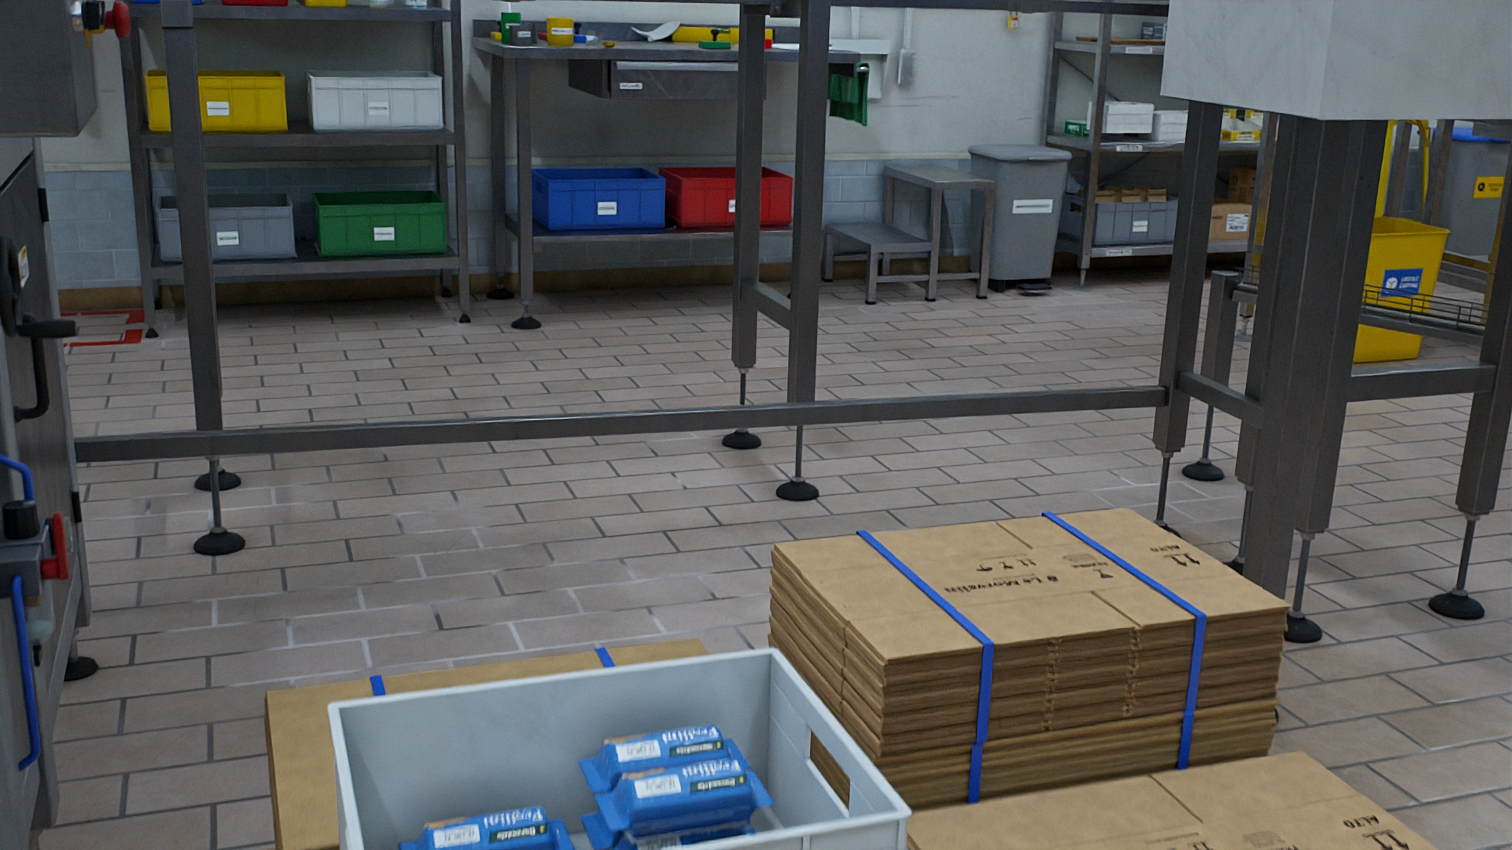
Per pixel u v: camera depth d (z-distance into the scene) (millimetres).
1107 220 5834
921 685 1556
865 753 1589
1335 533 3315
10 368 1837
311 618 2738
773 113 5641
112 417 3886
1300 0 1973
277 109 4687
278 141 4660
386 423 2743
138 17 4845
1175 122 5796
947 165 5932
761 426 2919
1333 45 1933
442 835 1279
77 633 2489
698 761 1323
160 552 3019
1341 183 2212
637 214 5082
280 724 1597
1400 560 3169
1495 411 2779
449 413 4005
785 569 1787
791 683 1354
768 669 1408
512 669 1737
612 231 5051
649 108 5480
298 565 2975
